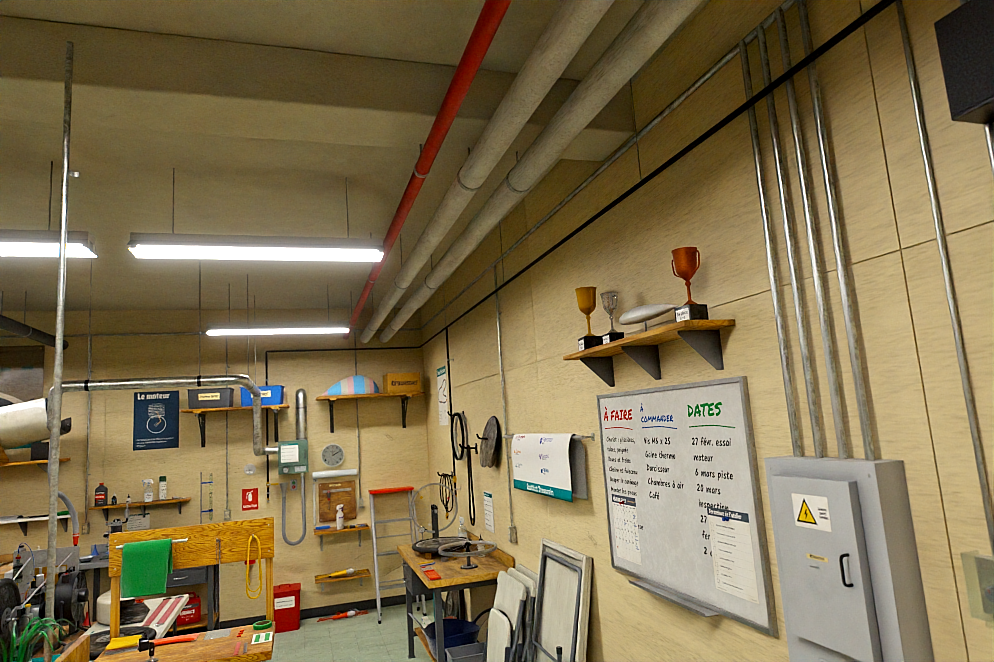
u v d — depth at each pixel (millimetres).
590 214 3057
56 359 1608
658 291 2493
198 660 3048
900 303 1491
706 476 2198
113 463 6180
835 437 1681
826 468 1598
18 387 6035
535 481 3572
